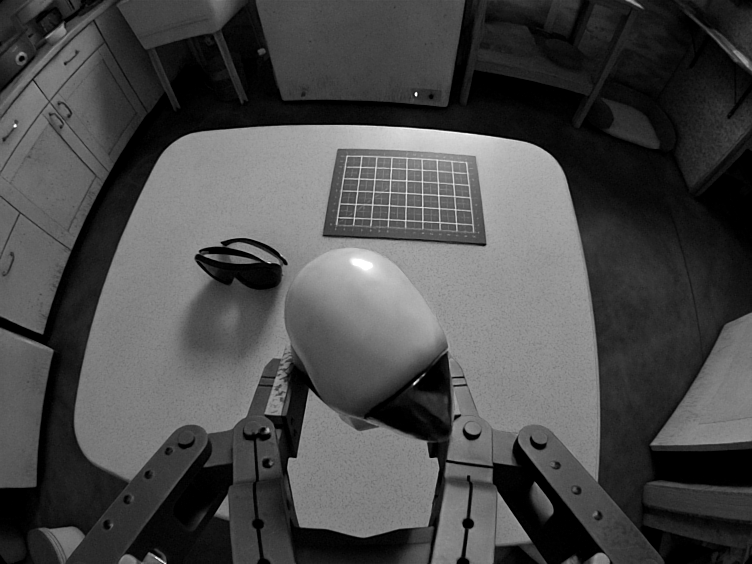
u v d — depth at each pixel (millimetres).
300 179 517
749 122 836
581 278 439
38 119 845
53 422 987
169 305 435
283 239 473
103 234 1383
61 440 957
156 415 371
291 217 488
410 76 1444
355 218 482
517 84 1760
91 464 932
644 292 1198
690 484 671
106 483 907
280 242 471
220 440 80
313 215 488
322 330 51
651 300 1181
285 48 1332
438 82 1454
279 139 558
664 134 1461
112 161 1417
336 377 51
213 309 432
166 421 368
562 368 389
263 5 1102
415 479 344
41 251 1024
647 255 1271
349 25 1206
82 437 348
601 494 57
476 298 432
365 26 1206
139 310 432
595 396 371
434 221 477
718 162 1142
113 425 361
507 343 406
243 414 376
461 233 469
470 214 482
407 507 330
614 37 1046
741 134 919
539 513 72
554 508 61
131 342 412
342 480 345
